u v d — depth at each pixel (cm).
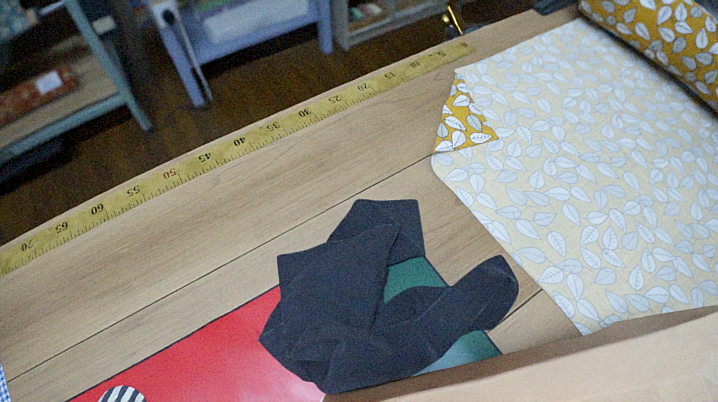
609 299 37.2
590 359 20.0
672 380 20.7
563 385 20.7
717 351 20.2
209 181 45.5
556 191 44.5
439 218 42.6
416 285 38.3
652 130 50.2
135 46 205.3
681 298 36.9
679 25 47.5
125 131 168.8
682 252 39.8
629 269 38.9
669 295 37.1
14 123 139.1
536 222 42.2
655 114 52.0
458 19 65.0
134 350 34.7
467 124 50.0
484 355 34.5
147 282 38.5
